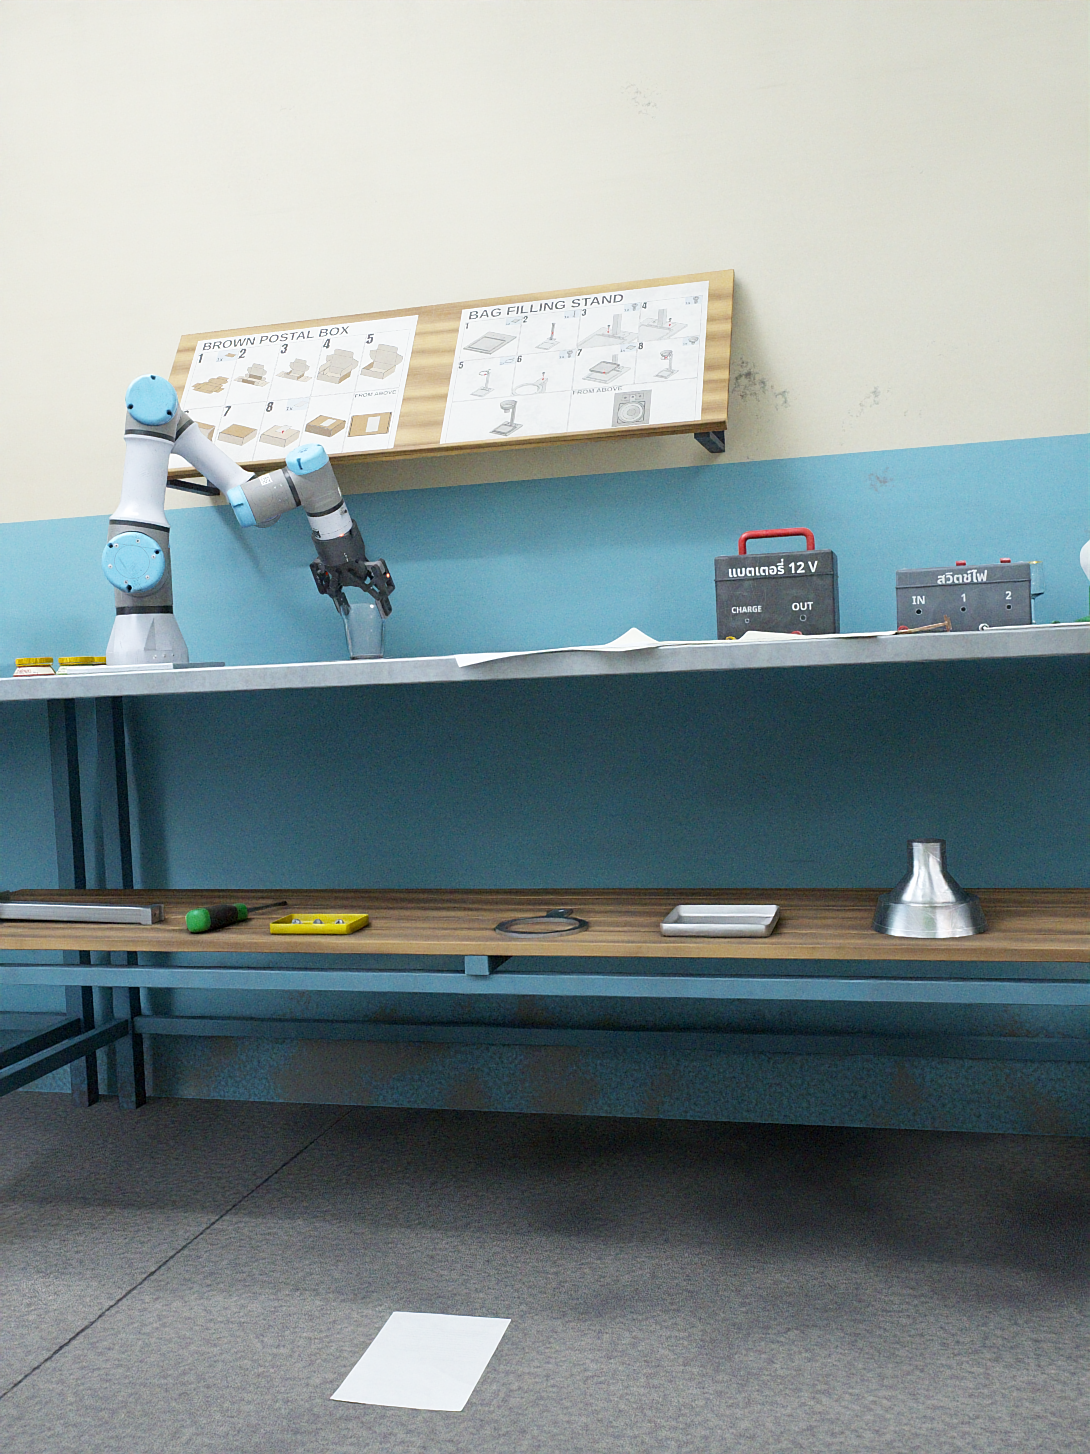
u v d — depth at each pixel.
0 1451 1.450
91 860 2.667
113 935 1.820
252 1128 2.444
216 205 2.524
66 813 2.586
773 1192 2.046
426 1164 2.228
